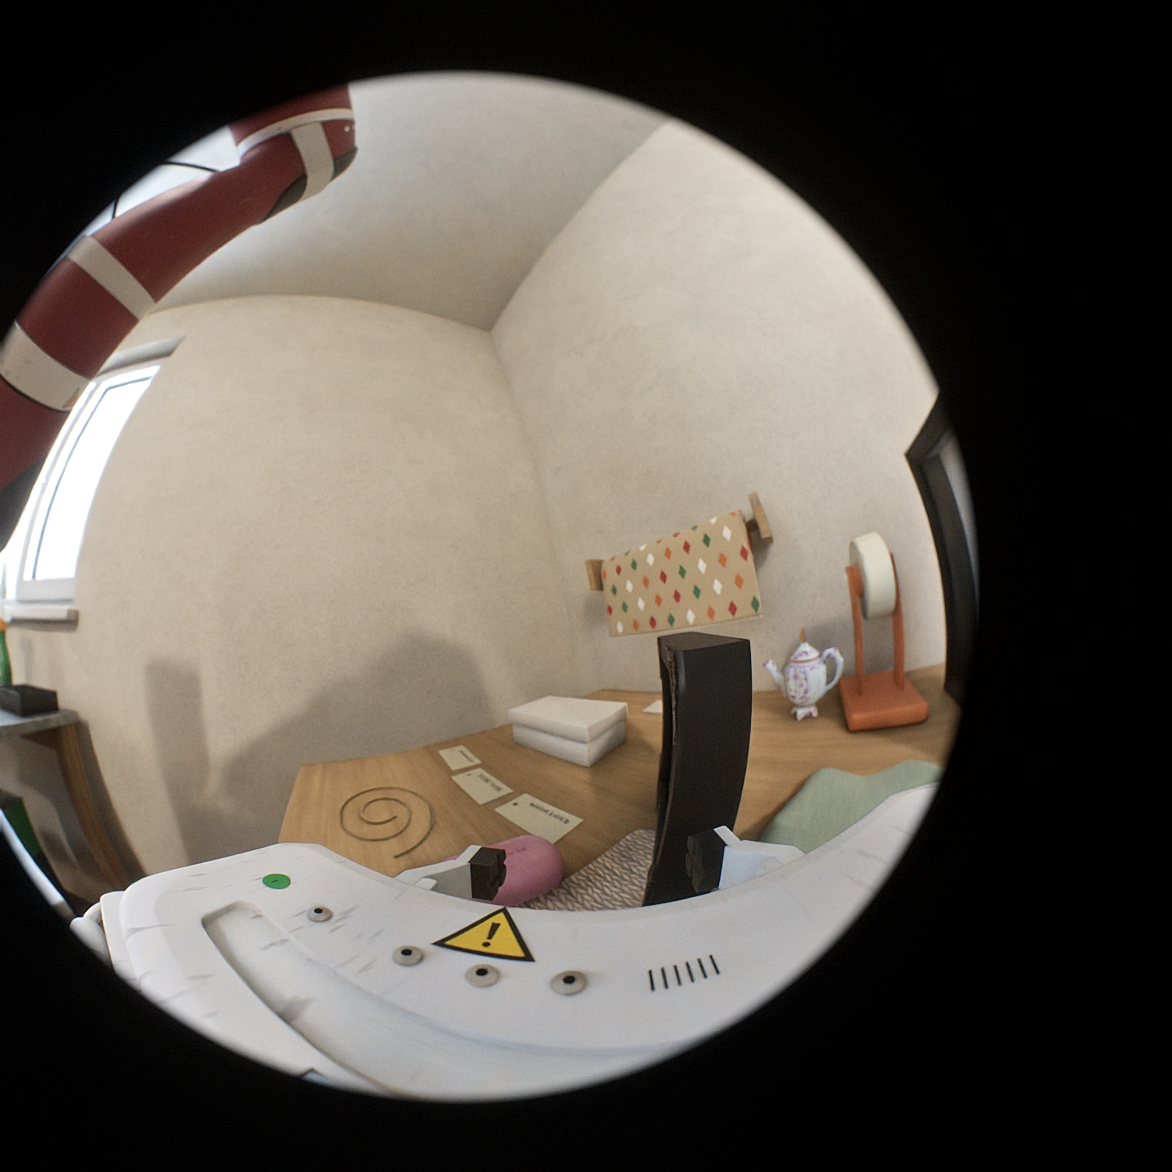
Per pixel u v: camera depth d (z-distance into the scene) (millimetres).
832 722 98
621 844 126
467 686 585
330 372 616
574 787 233
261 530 474
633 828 142
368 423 630
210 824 277
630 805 173
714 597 306
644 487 505
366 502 584
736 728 66
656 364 399
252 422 496
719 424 318
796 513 220
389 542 587
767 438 239
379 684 511
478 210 385
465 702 575
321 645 482
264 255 378
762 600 290
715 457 344
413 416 695
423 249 554
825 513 169
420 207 360
